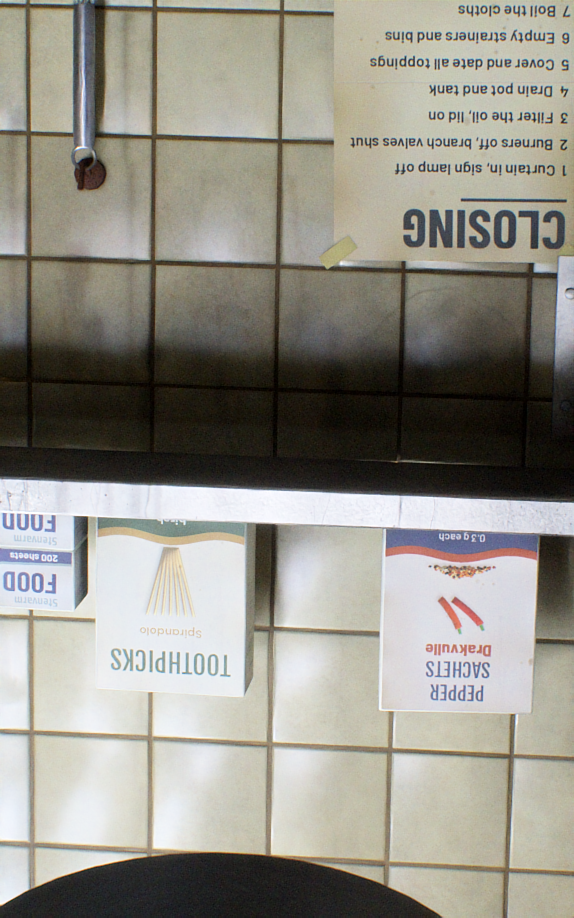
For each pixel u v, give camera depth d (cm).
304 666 225.2
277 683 225.7
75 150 213.6
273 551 223.3
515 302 216.5
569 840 226.5
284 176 215.9
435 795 226.7
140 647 217.0
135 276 218.8
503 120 212.8
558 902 227.9
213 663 216.5
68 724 228.3
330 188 215.8
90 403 221.7
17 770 229.6
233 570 214.5
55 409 222.1
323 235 216.7
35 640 226.9
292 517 202.5
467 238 215.2
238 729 227.0
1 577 214.7
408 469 217.6
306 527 222.4
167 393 220.9
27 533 213.5
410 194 214.8
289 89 214.2
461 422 219.2
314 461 219.6
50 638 226.7
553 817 226.2
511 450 219.3
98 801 229.7
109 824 230.1
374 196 215.1
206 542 214.2
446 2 211.1
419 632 212.7
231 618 215.4
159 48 214.5
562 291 215.3
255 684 225.9
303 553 223.0
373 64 212.7
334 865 229.0
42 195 218.1
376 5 211.7
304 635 224.6
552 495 210.4
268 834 229.1
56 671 227.3
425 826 227.4
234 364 219.8
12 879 232.0
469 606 212.2
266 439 221.0
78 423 222.1
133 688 217.8
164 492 203.0
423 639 212.9
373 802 227.4
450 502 201.1
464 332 217.5
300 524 202.6
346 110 213.8
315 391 219.9
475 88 212.4
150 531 214.6
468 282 216.5
